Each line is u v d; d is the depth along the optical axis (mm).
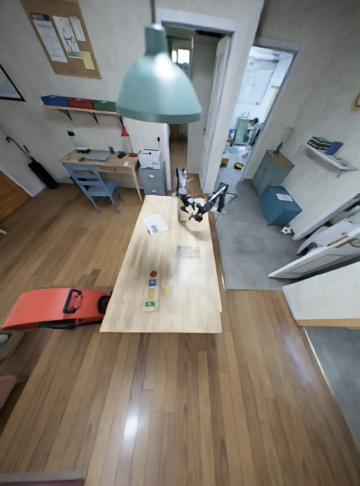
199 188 3189
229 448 1006
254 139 5223
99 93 1735
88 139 2179
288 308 1670
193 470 937
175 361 1280
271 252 2188
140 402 1106
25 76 1613
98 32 1365
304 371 1316
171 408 1101
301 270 1637
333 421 1133
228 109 1863
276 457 1000
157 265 1064
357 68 1599
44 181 2557
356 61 1612
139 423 1041
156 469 927
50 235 2032
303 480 950
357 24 1619
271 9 1604
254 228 2502
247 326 1512
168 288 952
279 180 2697
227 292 1729
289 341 1458
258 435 1055
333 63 1870
